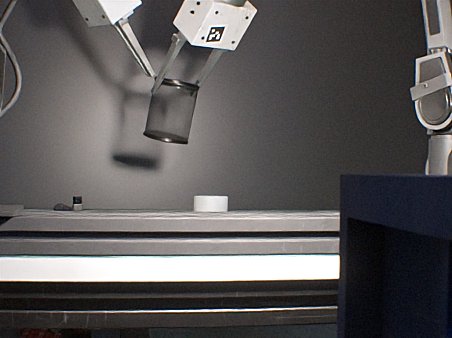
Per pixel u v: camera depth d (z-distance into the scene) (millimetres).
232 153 1827
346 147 1873
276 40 1845
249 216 888
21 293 819
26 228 822
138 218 842
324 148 1864
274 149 1844
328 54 1866
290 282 867
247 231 862
